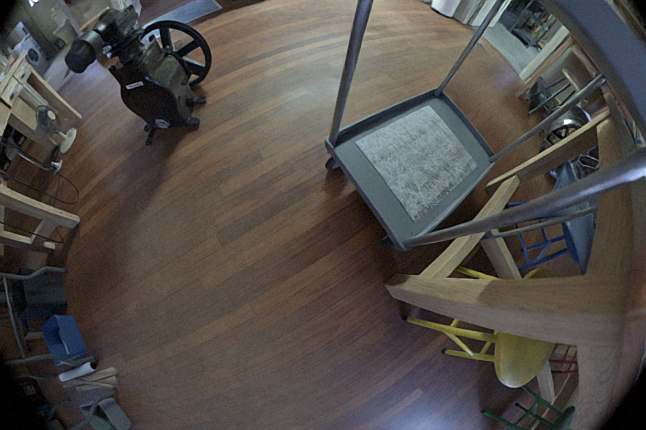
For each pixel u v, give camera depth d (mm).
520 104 1246
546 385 391
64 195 667
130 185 751
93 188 715
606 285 77
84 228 645
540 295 172
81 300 524
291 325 662
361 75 1060
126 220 700
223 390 537
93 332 487
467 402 554
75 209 661
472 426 488
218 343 606
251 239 746
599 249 121
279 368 601
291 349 632
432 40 1327
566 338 106
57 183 676
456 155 745
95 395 328
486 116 1096
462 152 754
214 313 643
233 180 809
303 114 936
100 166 757
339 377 606
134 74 498
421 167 708
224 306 657
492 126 1075
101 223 673
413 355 648
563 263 825
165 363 534
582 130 351
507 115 1149
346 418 538
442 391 586
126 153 797
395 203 658
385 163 697
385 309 706
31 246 380
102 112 864
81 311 504
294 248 752
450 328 480
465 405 548
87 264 594
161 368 520
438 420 525
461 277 764
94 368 402
